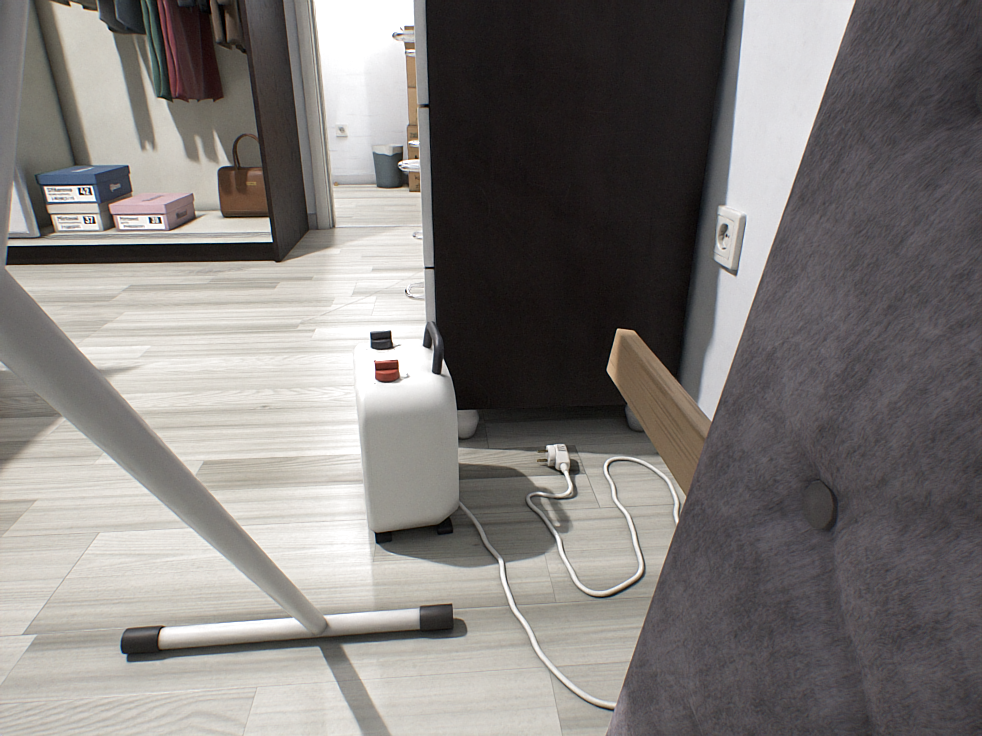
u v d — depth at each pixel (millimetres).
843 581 282
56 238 2285
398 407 814
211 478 1054
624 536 920
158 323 1757
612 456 1122
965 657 217
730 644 358
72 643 739
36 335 217
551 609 789
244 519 953
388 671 704
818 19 711
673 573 436
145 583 829
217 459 1109
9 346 212
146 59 2601
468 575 844
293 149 2671
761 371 359
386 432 818
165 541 906
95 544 900
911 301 258
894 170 278
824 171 323
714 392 1011
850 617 274
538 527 938
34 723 645
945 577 228
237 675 699
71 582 830
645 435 1191
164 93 2227
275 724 645
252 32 2108
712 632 378
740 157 901
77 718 650
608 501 998
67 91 2625
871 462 271
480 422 1236
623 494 1016
